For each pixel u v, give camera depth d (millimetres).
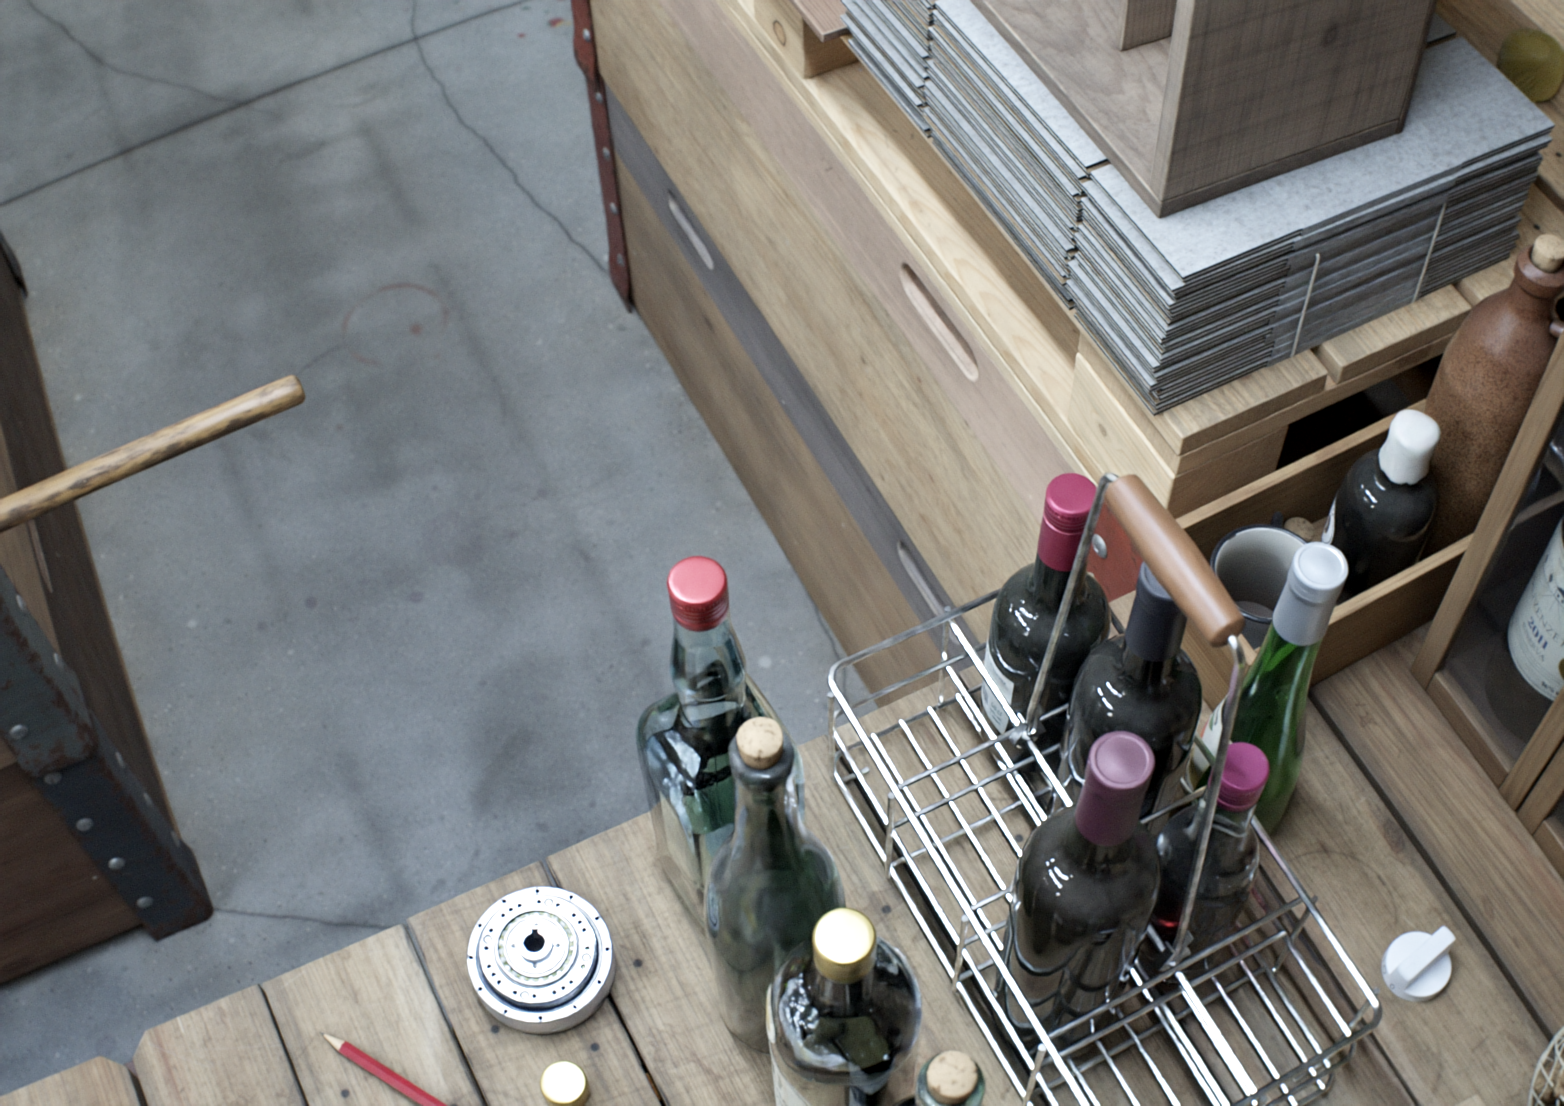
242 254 2668
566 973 1073
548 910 1093
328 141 2803
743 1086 1063
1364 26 1045
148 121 2859
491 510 2379
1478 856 1127
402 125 2815
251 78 2905
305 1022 1090
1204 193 1105
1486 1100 1032
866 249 1586
